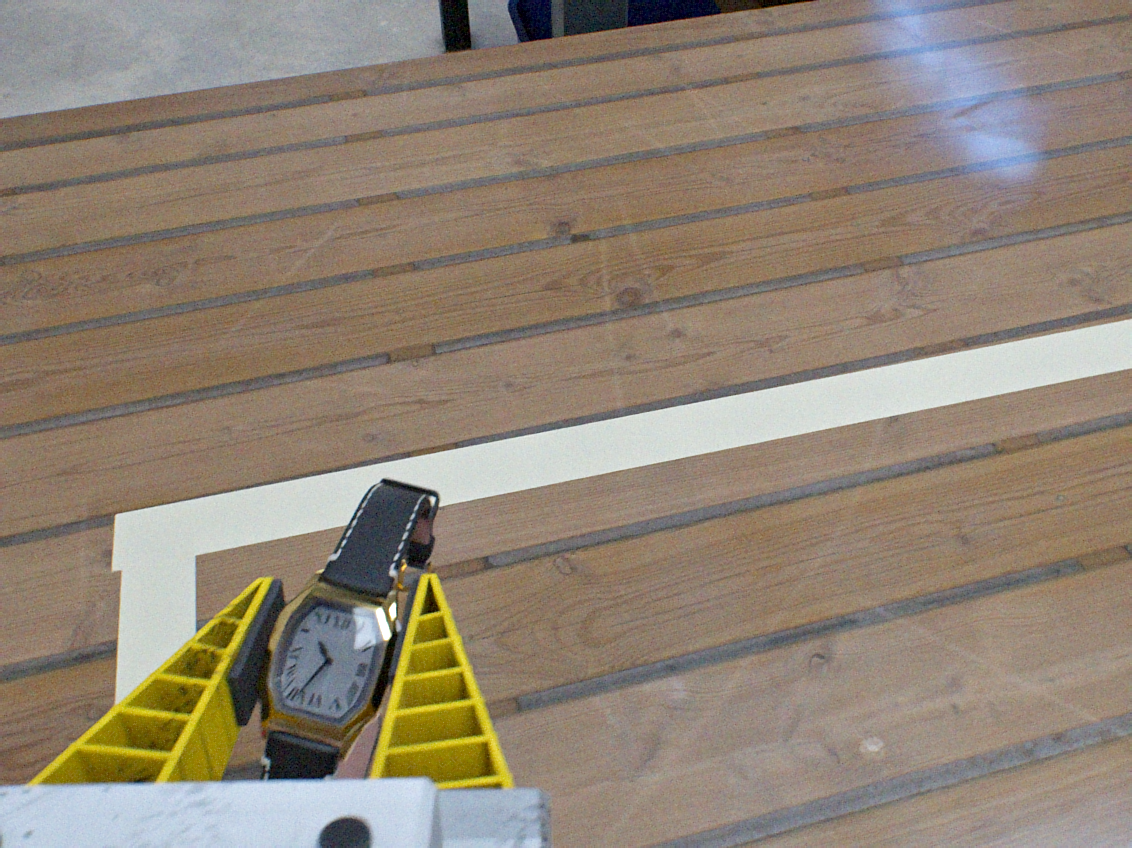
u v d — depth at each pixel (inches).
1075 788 12.67
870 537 15.18
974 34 24.87
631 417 16.79
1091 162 21.34
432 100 23.20
